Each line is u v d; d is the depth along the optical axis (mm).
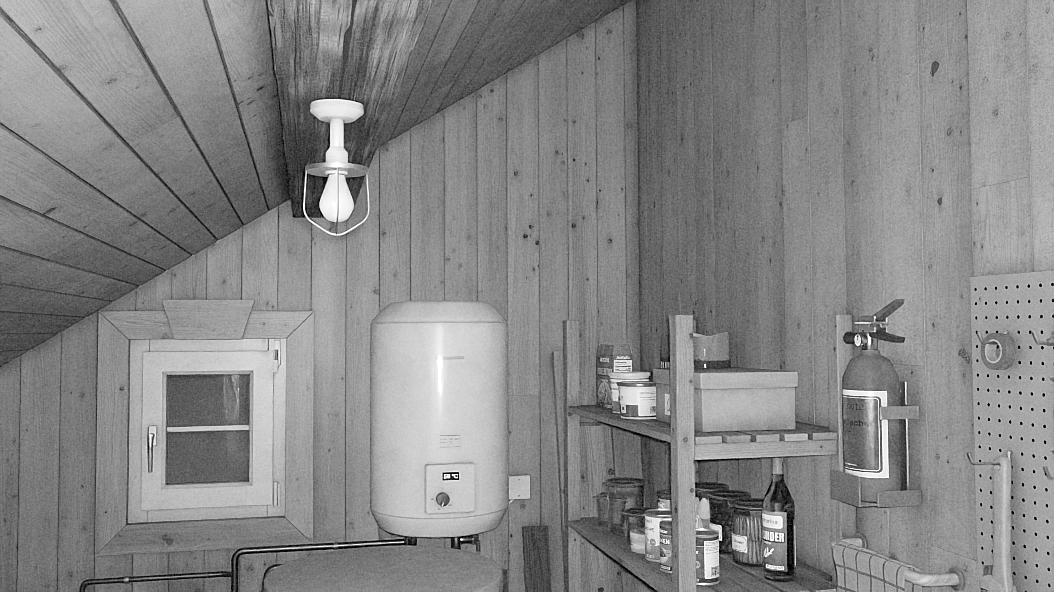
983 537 1657
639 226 3444
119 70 1205
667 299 3174
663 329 3210
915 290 1883
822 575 2169
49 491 2974
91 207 1766
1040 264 1563
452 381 2802
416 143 3284
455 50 2402
